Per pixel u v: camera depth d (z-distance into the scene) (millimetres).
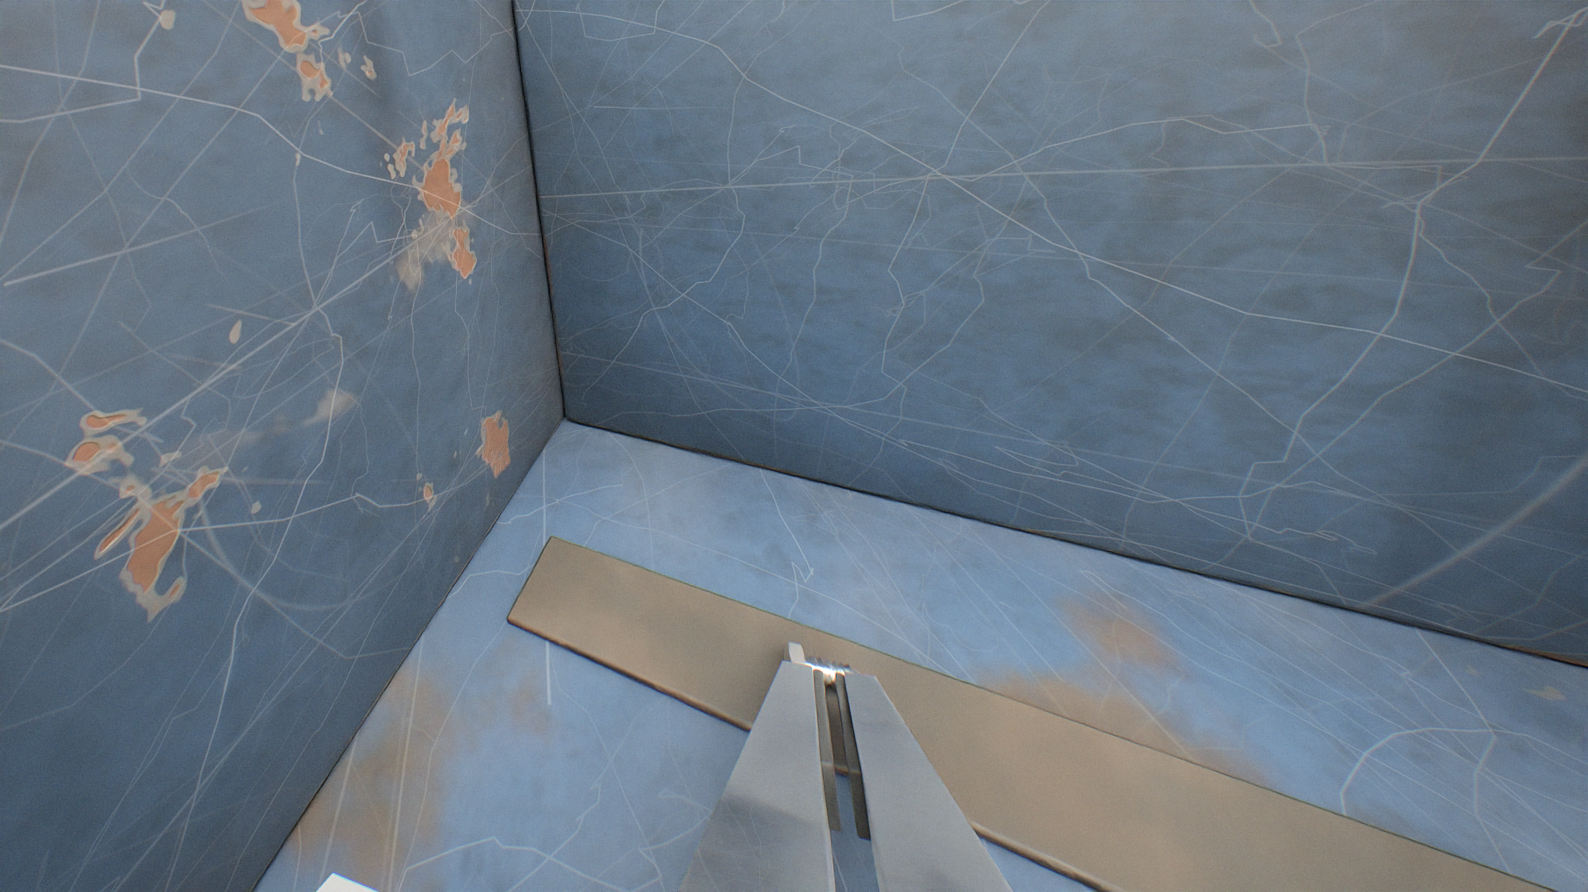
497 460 183
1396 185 110
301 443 115
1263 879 94
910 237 151
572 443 217
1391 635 127
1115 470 145
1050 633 135
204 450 97
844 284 163
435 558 155
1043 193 136
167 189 91
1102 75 125
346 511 126
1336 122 111
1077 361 142
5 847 74
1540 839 97
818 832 75
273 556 110
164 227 91
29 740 76
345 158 124
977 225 144
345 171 124
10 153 74
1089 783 108
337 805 119
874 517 171
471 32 167
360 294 129
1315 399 124
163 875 92
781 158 161
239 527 103
